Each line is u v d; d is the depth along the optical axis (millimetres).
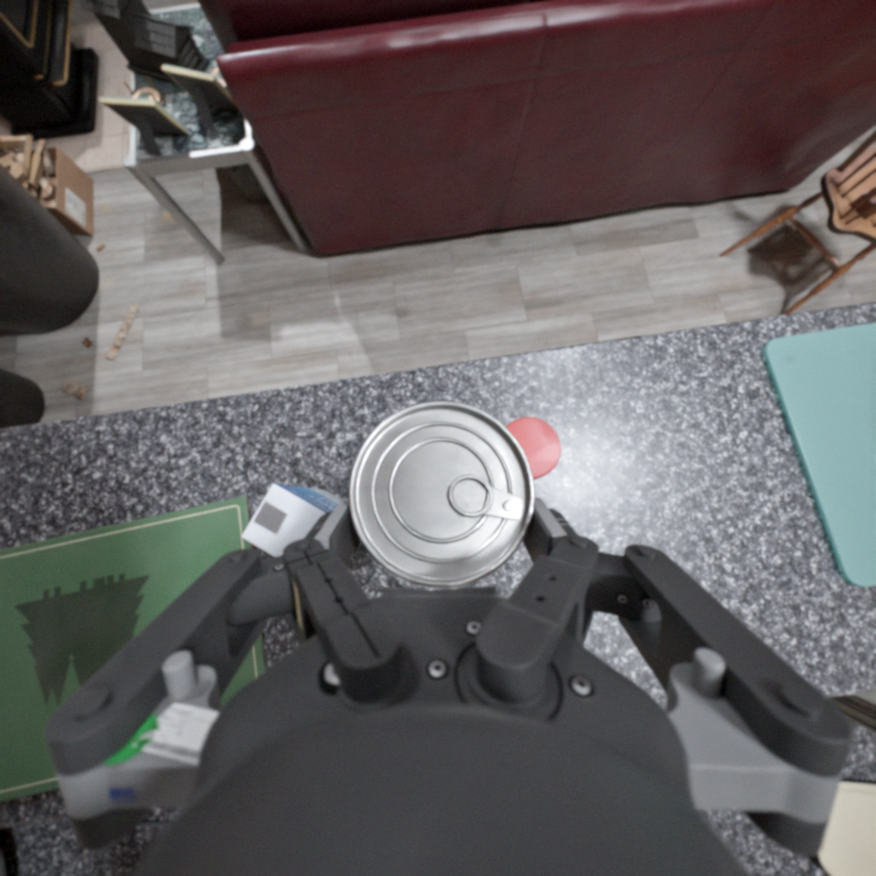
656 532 415
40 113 1826
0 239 1298
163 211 1819
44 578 413
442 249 1748
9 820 372
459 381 455
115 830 63
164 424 451
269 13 916
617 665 389
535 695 64
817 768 56
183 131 1260
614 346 461
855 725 545
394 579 411
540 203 1570
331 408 452
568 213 1649
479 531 142
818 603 398
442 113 1115
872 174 1221
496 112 1135
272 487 299
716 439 435
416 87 1030
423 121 1128
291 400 455
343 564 97
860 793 522
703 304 1666
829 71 1163
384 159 1239
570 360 458
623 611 107
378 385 456
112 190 1850
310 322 1685
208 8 904
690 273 1698
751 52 1066
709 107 1222
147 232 1797
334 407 452
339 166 1242
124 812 64
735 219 1750
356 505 146
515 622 71
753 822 64
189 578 410
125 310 1715
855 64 1157
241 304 1710
